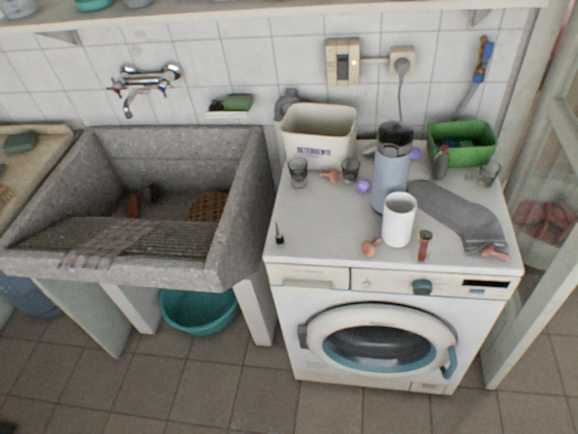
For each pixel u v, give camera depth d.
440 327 1.061
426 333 1.057
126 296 1.569
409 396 1.517
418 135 1.286
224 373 1.653
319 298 1.089
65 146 1.372
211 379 1.642
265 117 1.320
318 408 1.523
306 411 1.520
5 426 1.562
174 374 1.672
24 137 1.345
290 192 1.115
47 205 1.225
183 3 0.942
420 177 1.102
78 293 1.473
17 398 1.664
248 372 1.646
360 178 1.124
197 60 1.200
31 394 1.670
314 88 1.215
